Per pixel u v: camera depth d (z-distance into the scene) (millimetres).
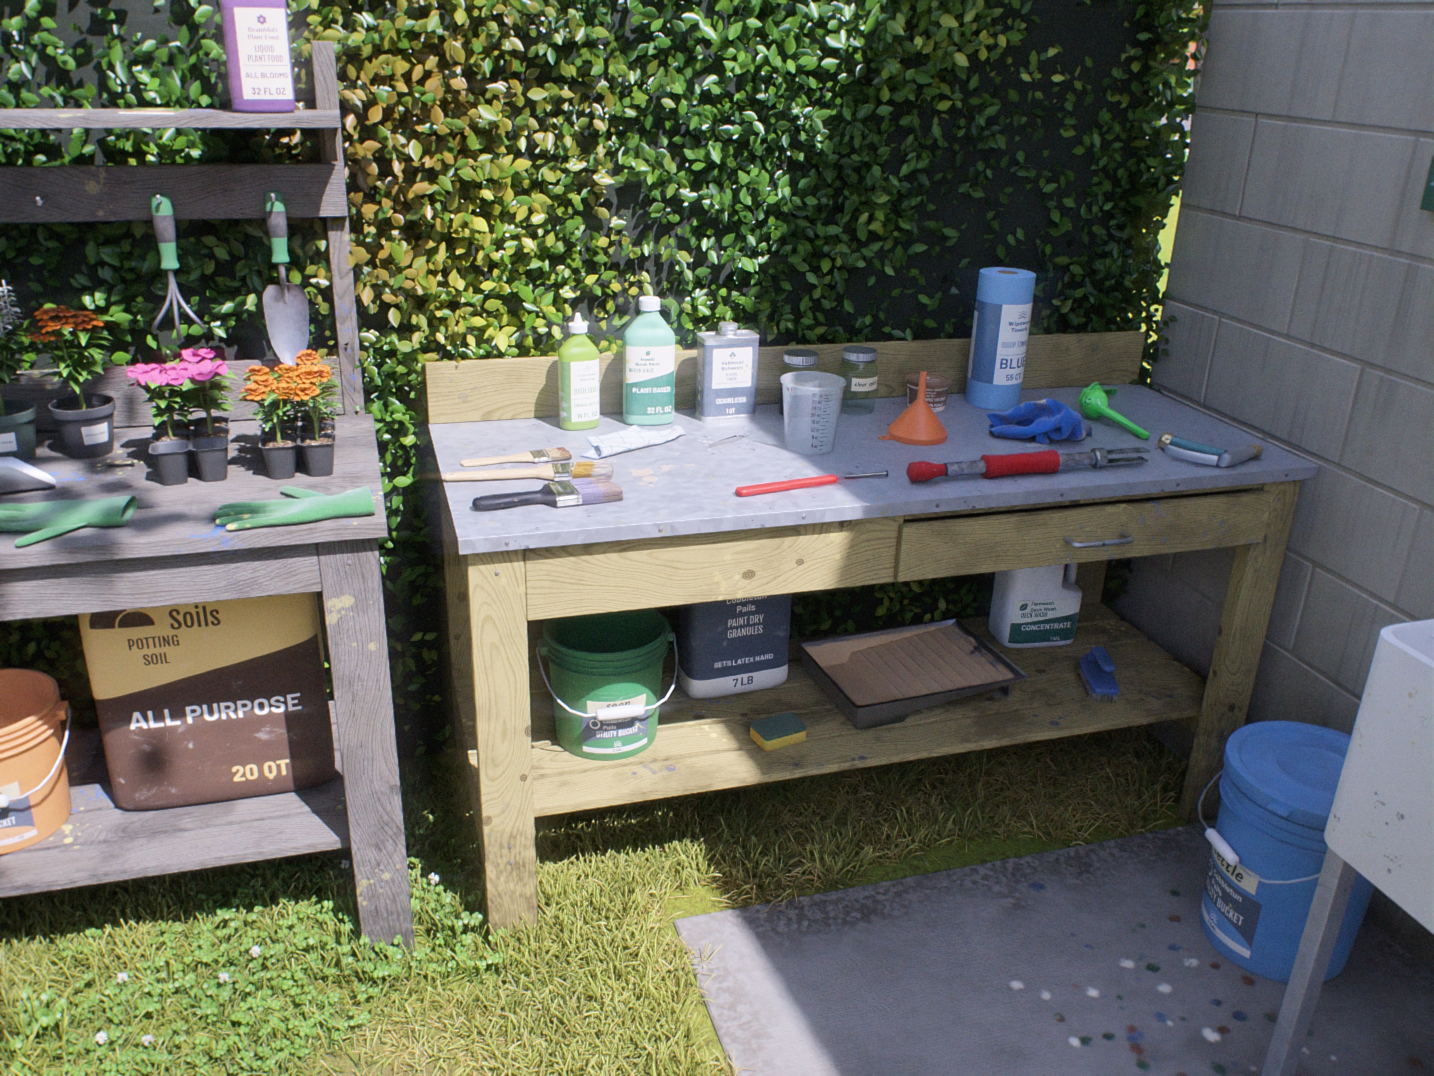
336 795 2162
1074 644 2749
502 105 2222
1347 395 2237
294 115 1917
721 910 2278
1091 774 2721
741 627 2432
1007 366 2494
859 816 2565
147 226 2095
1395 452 2142
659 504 1971
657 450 2222
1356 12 2137
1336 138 2205
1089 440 2359
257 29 1885
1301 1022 1767
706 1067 1929
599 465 2098
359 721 1926
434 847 2425
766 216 2451
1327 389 2282
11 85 1982
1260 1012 2059
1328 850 1671
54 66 1990
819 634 2880
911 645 2638
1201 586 2687
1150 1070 1936
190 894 2268
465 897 2254
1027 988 2100
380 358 2336
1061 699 2517
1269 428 2440
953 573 2107
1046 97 2528
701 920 2239
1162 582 2820
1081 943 2209
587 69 2217
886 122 2420
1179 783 2714
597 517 1911
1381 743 1541
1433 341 2044
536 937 2158
